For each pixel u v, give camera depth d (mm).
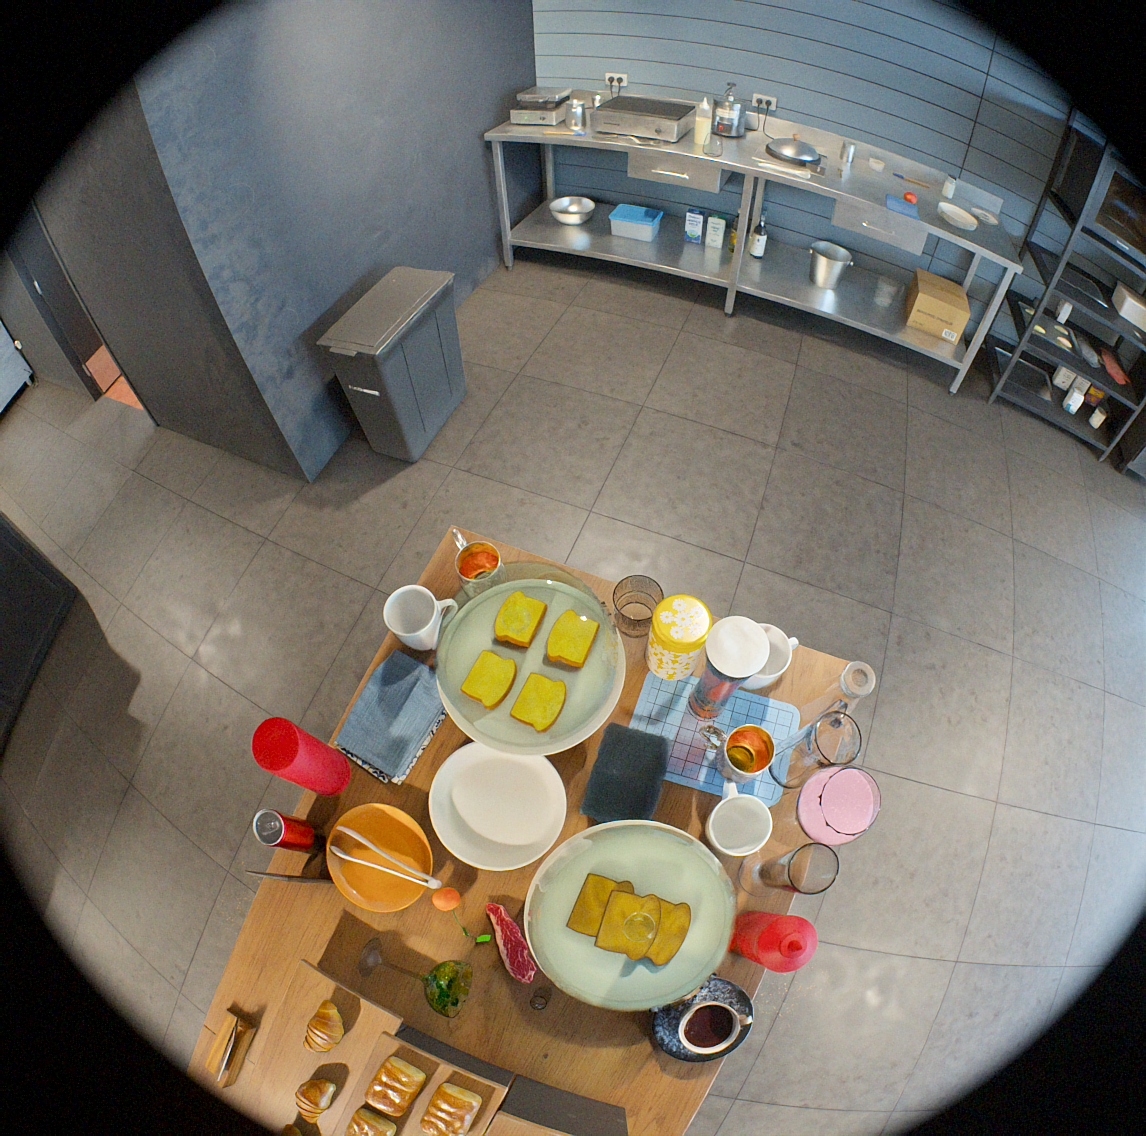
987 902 1397
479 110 2299
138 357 2035
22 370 2895
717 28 2003
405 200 2169
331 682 1885
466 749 872
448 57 1881
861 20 1655
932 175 2196
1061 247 2081
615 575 2098
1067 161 1630
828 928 1434
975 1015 1166
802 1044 1223
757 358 2712
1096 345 2284
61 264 1580
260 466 2406
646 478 2321
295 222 1663
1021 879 1416
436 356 2208
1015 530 2185
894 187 2140
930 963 1315
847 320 2583
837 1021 1253
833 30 1772
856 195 2020
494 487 2306
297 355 1980
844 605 2020
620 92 2520
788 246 2946
